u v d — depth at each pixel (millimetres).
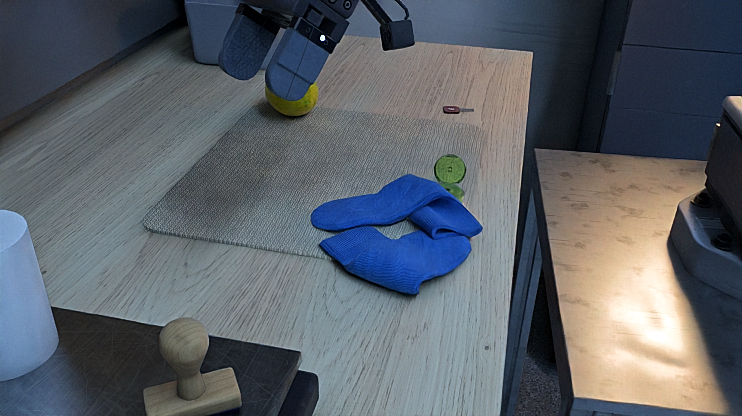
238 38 603
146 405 456
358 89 1130
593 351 714
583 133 1807
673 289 807
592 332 739
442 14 1858
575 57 1834
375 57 1269
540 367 1851
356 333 619
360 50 1301
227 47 601
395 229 761
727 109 850
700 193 885
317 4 541
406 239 722
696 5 1279
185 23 1412
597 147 1503
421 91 1127
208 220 770
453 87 1145
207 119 1016
